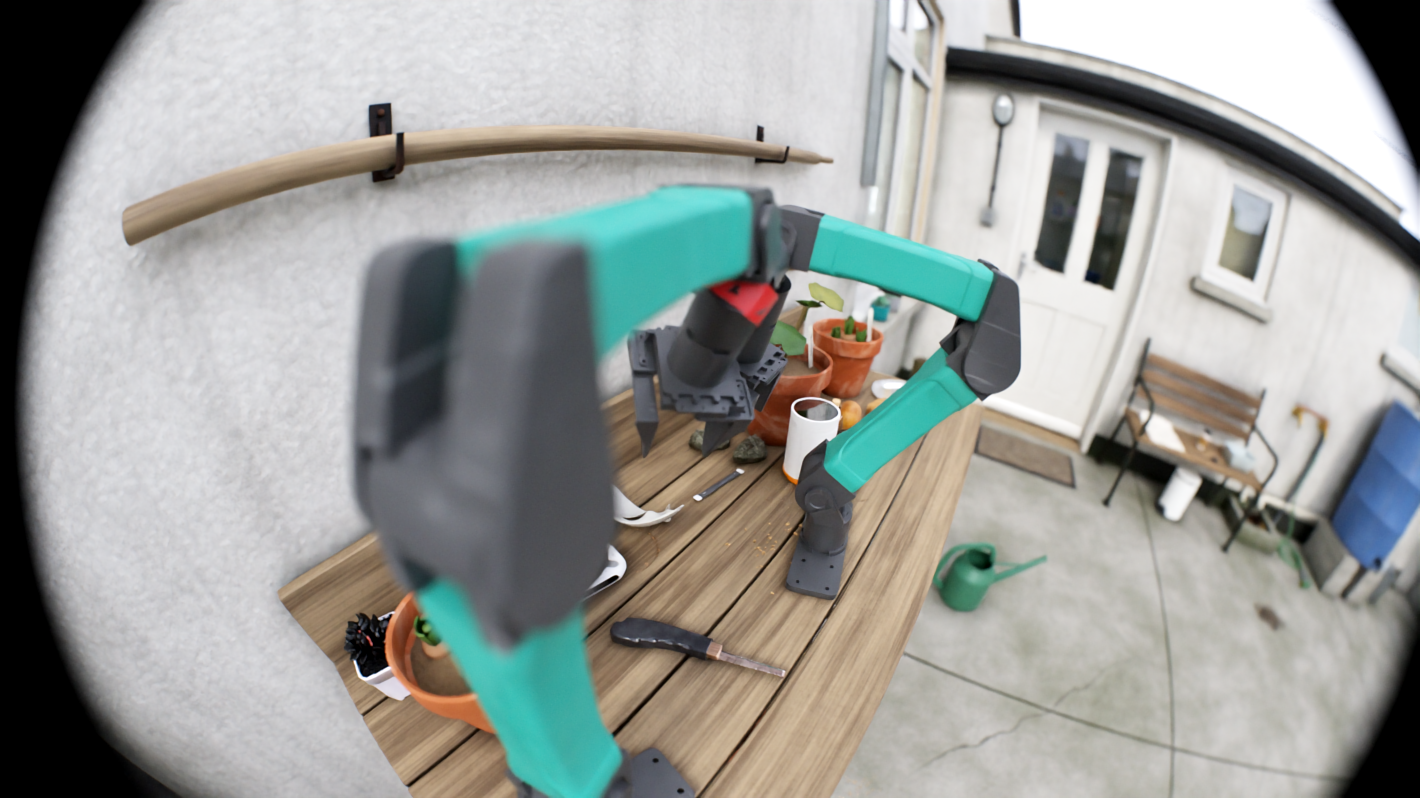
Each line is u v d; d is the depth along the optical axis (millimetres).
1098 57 2478
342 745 401
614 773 243
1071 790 819
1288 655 902
